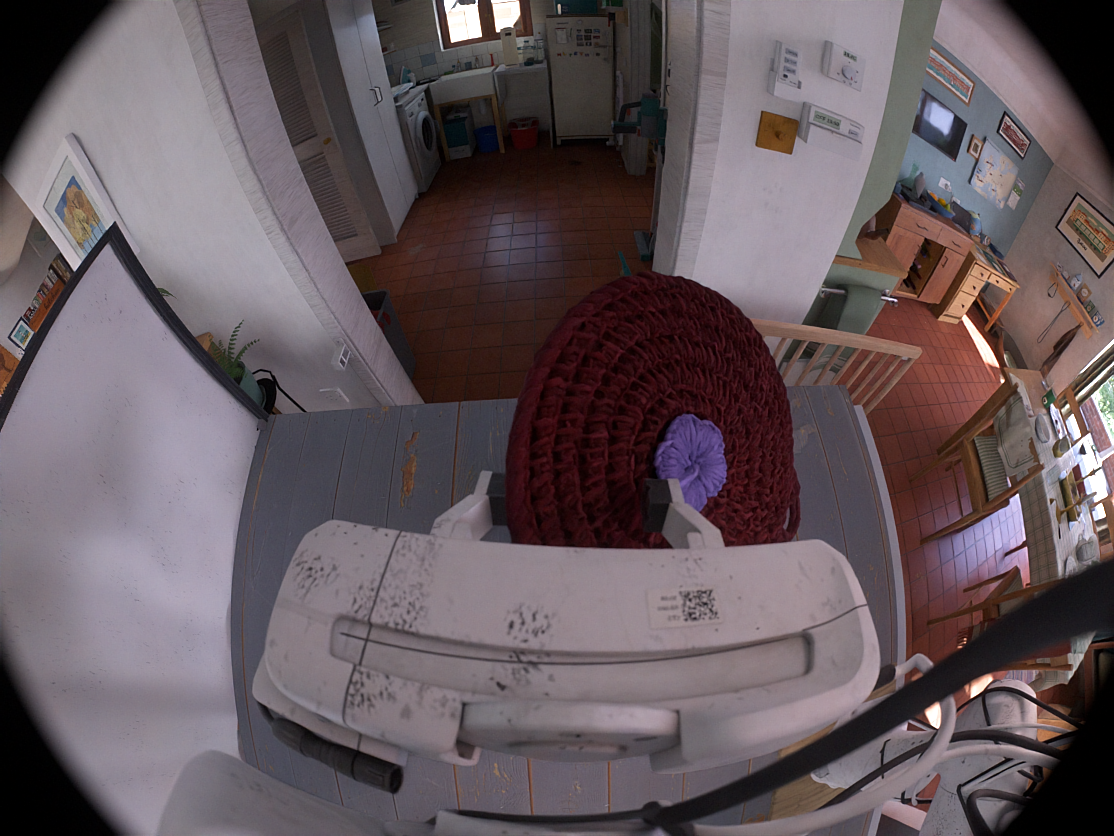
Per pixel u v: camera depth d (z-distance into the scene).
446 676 0.084
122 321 0.290
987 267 1.231
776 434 0.220
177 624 0.345
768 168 0.589
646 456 0.177
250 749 0.338
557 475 0.162
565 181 2.708
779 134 0.495
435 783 0.374
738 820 0.289
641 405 0.177
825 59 0.316
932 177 1.241
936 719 0.630
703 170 0.608
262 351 1.008
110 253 0.221
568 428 0.161
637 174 2.718
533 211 2.489
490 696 0.078
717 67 0.408
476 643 0.092
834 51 0.281
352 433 0.696
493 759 0.405
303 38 0.862
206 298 0.762
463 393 1.761
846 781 0.218
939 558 1.121
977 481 0.860
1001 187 0.858
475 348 1.890
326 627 0.088
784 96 0.415
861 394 1.626
